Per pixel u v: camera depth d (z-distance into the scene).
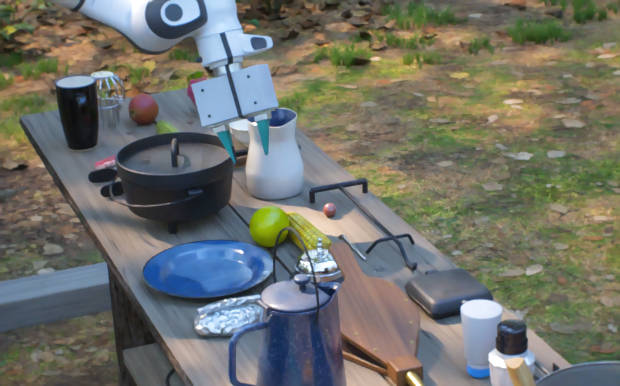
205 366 2.322
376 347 2.278
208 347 2.378
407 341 2.292
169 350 2.381
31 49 6.558
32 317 4.174
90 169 3.122
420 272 2.592
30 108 5.828
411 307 2.352
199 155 2.829
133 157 2.843
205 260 2.673
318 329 2.107
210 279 2.600
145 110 3.322
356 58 6.242
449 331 2.388
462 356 2.311
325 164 3.084
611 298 4.161
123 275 2.638
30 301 4.155
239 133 3.166
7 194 5.073
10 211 4.955
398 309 2.347
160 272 2.608
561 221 4.659
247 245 2.681
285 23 6.780
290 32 6.566
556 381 1.911
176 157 2.777
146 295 2.561
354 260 2.432
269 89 2.677
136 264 2.678
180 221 2.847
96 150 3.224
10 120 5.648
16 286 4.218
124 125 3.363
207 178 2.728
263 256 2.636
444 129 5.471
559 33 6.390
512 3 6.904
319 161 3.101
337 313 2.161
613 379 1.929
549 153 5.197
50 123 3.399
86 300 4.214
